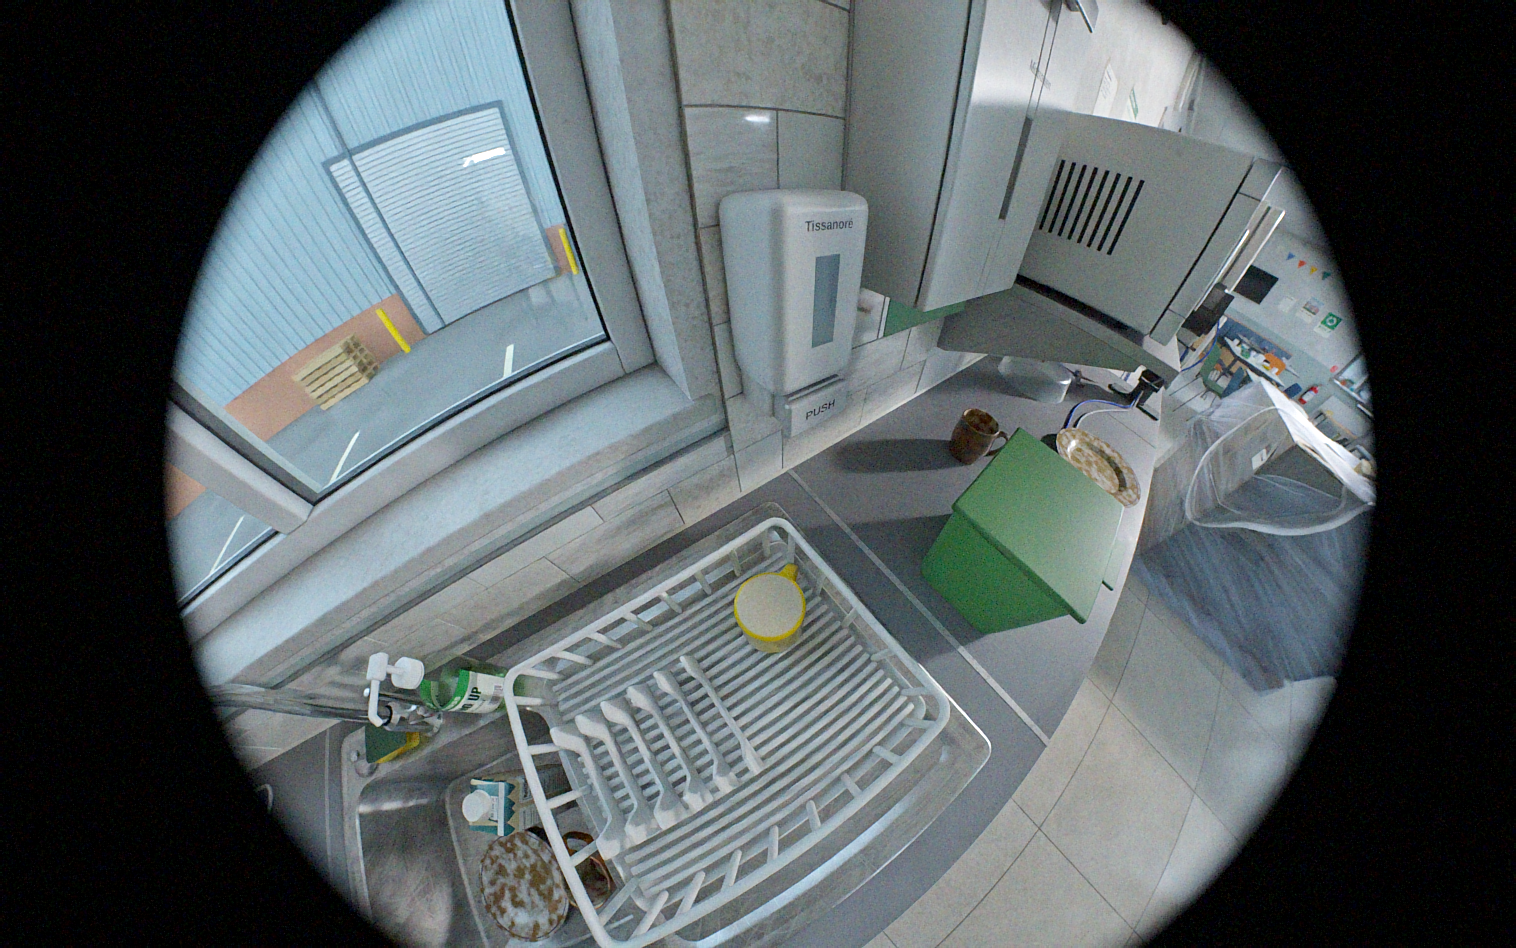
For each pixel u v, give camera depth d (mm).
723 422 431
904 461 587
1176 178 157
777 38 138
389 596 243
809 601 427
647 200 201
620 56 115
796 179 242
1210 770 500
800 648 371
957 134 156
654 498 429
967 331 547
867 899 185
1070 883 447
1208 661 786
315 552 227
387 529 259
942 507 517
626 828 193
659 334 357
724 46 131
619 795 251
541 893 233
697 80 144
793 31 137
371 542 246
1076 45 116
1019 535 276
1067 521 280
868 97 182
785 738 300
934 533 485
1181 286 216
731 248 236
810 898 189
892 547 475
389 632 253
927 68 135
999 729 289
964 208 210
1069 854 514
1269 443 568
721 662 375
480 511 277
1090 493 301
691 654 382
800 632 359
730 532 502
